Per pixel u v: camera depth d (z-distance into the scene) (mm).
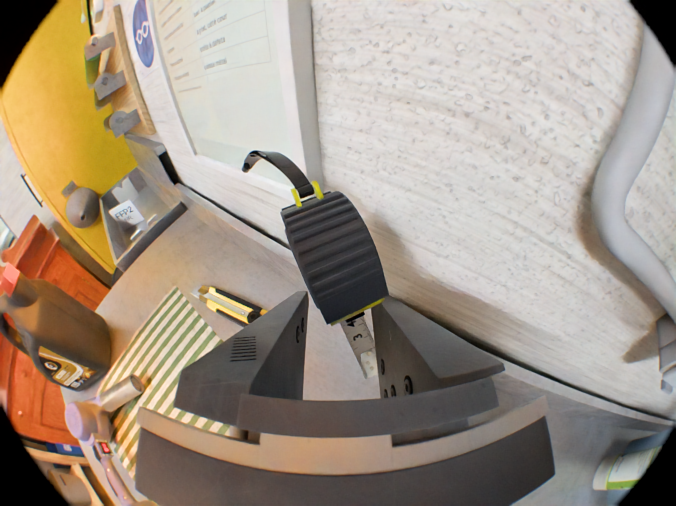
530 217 98
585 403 116
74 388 132
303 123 126
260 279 347
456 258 157
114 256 350
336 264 82
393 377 73
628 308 65
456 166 109
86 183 466
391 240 187
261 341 58
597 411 105
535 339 158
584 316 103
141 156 482
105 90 179
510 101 67
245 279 347
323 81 112
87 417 94
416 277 204
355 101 113
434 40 65
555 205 83
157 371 232
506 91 65
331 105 123
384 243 195
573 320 113
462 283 172
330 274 83
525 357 187
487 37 51
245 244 340
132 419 167
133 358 236
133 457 121
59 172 316
